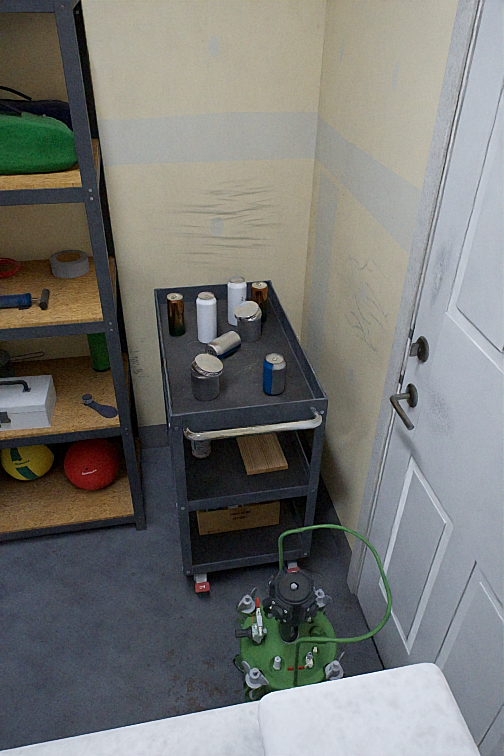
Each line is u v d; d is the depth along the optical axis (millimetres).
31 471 2267
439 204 1221
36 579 2106
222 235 2129
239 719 181
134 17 1681
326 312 2072
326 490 2310
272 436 2043
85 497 2298
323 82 1856
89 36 1687
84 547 2224
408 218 1364
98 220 1536
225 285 2188
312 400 1619
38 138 1466
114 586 2088
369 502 1791
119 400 1898
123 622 1976
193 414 1565
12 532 2168
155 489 2473
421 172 1281
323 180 1954
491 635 1193
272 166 2015
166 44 1736
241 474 1915
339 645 1923
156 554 2203
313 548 2238
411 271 1349
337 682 175
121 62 1741
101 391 2108
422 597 1524
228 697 1781
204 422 1589
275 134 1952
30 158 1489
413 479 1493
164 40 1729
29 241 2005
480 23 1020
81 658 1872
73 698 1771
